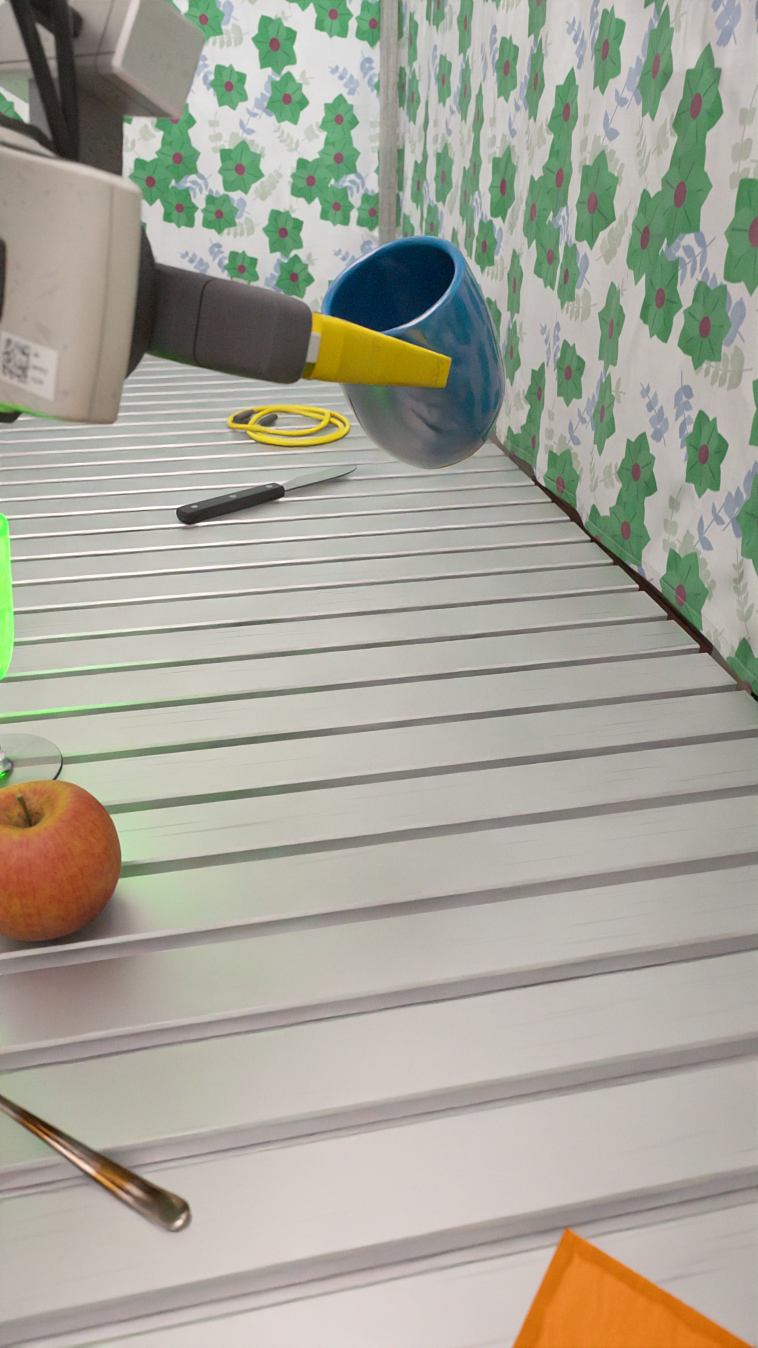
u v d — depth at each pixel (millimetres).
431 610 611
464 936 364
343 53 1190
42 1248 262
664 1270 258
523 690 524
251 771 457
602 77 640
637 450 640
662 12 562
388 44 1179
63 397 236
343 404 1078
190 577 655
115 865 360
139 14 247
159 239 1267
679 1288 254
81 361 232
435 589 639
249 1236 265
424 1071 312
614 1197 276
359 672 541
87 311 227
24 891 331
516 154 829
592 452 723
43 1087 306
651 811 431
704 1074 311
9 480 835
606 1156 286
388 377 353
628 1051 319
